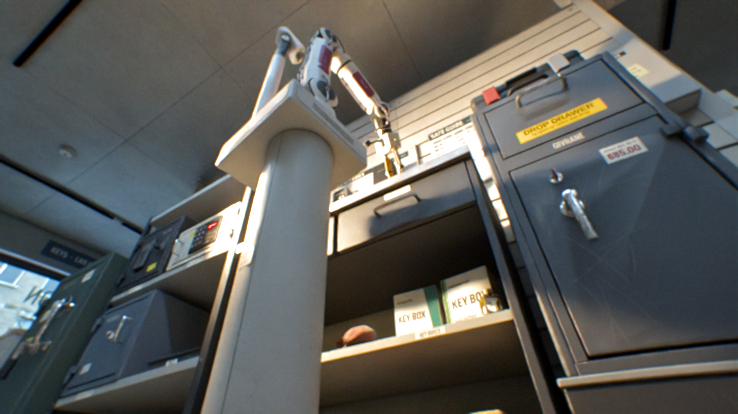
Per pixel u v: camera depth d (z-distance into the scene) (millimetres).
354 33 2224
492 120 959
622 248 612
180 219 1722
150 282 1523
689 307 524
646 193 641
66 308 1636
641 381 498
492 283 849
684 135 665
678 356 502
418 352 780
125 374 1249
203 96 2549
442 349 768
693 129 643
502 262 710
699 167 620
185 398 1338
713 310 510
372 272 1081
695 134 637
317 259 607
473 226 908
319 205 682
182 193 3345
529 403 902
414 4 2098
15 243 3495
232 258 1253
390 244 965
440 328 710
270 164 732
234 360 463
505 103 972
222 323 1119
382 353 782
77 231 3774
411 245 970
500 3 2102
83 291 1694
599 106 797
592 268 619
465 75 1870
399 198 919
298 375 469
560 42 1613
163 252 1612
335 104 1007
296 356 481
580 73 882
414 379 955
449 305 861
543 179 771
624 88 789
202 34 2210
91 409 1418
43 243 3680
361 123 2180
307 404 462
